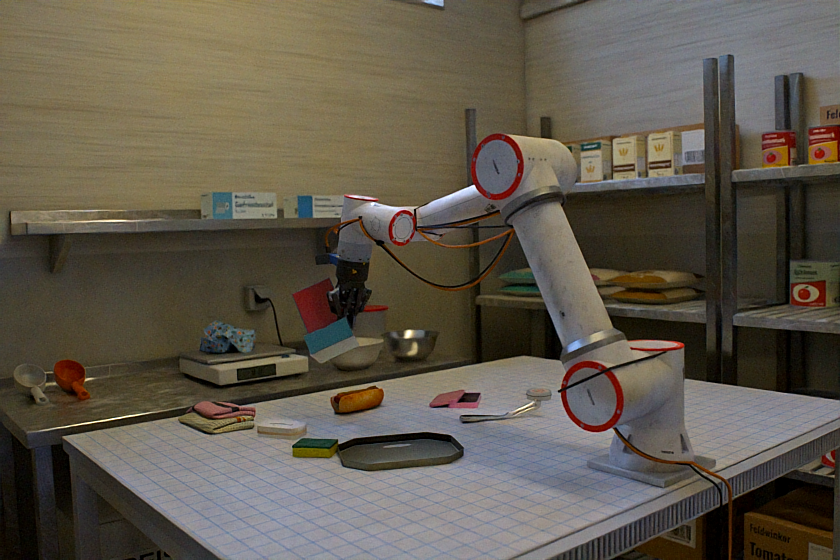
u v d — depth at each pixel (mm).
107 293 2446
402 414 1841
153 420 1929
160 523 1216
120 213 2451
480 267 3465
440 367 2521
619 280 2755
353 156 3023
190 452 1557
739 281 2826
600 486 1282
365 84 3049
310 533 1115
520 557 1019
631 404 1203
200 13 2613
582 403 1235
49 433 1773
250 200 2574
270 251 2807
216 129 2663
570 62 3397
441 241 3317
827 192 2553
